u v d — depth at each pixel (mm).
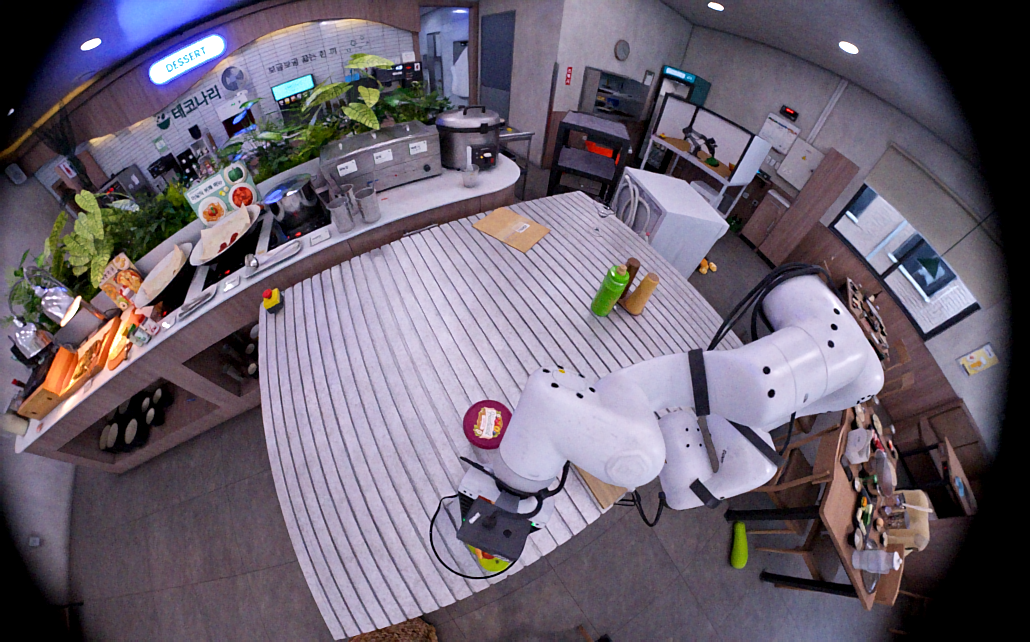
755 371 157
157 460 985
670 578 895
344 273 936
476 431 541
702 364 218
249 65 1525
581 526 511
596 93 2296
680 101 2127
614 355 775
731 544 936
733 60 1656
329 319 817
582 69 2154
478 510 231
